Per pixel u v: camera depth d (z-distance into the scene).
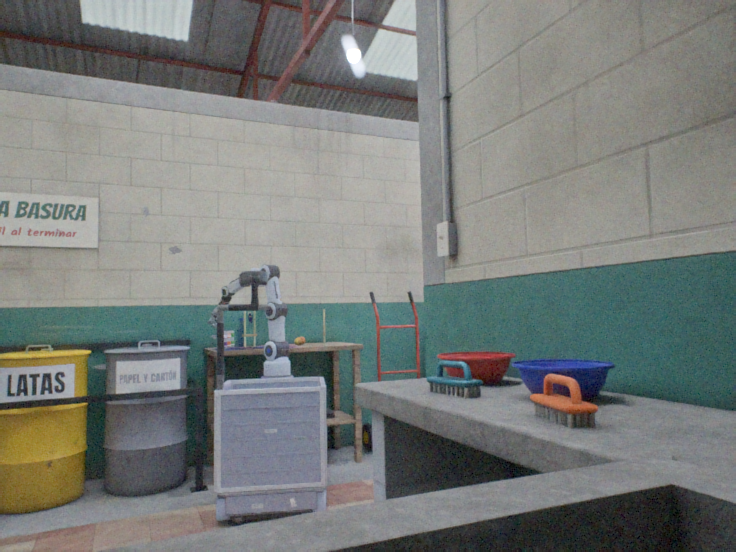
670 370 1.150
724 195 1.051
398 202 4.807
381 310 4.665
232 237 4.213
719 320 1.057
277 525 0.343
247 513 2.787
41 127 3.764
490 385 1.426
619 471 0.443
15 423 3.137
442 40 1.945
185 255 4.068
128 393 3.305
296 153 4.469
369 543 0.315
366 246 4.654
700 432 0.848
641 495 0.400
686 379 1.117
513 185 1.614
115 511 3.093
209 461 3.971
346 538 0.320
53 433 3.203
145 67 5.382
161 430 3.424
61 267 3.746
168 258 4.019
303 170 4.481
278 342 3.418
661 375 1.168
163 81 5.581
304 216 4.455
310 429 2.850
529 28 1.559
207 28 5.000
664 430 0.865
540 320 1.504
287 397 2.849
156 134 4.052
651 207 1.193
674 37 1.150
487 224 1.728
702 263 1.089
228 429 2.806
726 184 1.048
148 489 3.361
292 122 4.475
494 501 0.377
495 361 1.402
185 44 5.149
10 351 3.568
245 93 5.926
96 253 3.836
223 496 2.784
